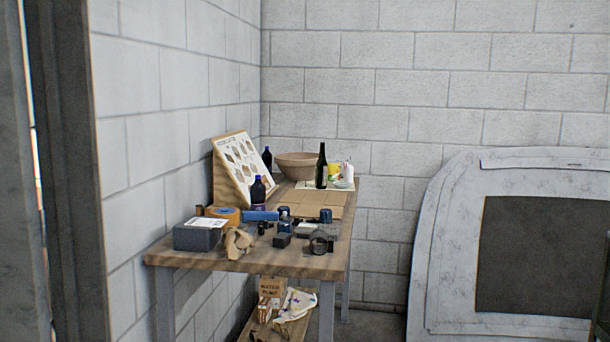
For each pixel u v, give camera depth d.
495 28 2.290
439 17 2.318
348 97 2.467
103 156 1.074
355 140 2.511
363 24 2.380
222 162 1.654
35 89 1.022
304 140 2.550
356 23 2.384
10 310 1.094
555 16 2.239
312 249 1.295
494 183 2.364
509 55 2.306
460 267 2.352
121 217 1.168
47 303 1.122
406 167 2.497
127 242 1.204
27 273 1.068
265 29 2.461
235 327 2.286
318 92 2.485
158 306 1.308
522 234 2.332
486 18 2.287
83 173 1.046
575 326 2.268
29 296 1.080
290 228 1.424
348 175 2.221
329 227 1.471
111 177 1.112
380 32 2.377
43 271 1.101
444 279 2.349
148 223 1.314
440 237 2.353
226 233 1.261
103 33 1.050
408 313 2.339
